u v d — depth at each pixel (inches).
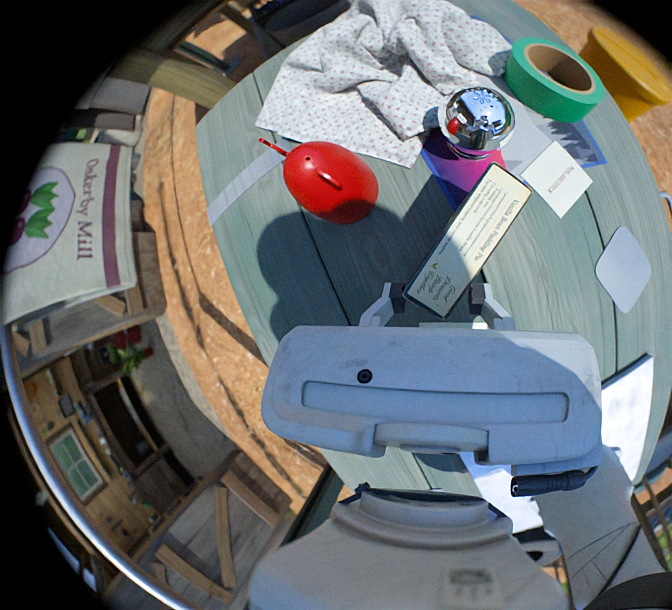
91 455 37.81
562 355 4.06
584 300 7.59
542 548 19.93
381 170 7.68
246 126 7.54
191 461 76.70
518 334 4.54
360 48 4.11
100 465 41.16
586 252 6.96
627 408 7.95
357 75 5.01
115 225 8.32
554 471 3.34
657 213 4.98
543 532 21.57
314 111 6.52
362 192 6.61
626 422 8.17
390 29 3.25
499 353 4.37
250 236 9.63
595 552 4.12
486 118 4.06
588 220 6.48
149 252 37.00
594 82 2.50
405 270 8.86
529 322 8.46
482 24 2.64
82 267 5.69
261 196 8.85
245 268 10.25
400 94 5.25
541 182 6.47
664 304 6.25
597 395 3.44
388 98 5.37
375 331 5.16
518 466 3.59
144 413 81.40
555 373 3.91
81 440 34.64
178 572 16.56
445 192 7.53
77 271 5.25
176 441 74.20
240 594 26.48
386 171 7.66
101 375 62.19
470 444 3.29
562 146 5.61
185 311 43.00
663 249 5.46
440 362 4.50
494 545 2.01
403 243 8.53
